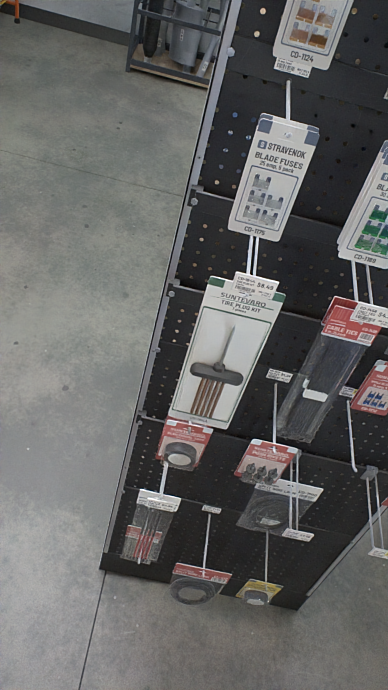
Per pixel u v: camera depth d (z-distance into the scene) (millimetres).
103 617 1694
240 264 956
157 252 2892
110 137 3554
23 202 2940
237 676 1662
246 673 1672
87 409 2173
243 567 1673
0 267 2588
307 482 1352
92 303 2556
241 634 1742
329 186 845
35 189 3035
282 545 1562
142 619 1712
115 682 1588
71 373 2271
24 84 3782
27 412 2110
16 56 4032
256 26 713
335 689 1693
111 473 2014
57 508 1888
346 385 1115
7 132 3350
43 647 1609
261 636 1750
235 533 1547
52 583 1728
